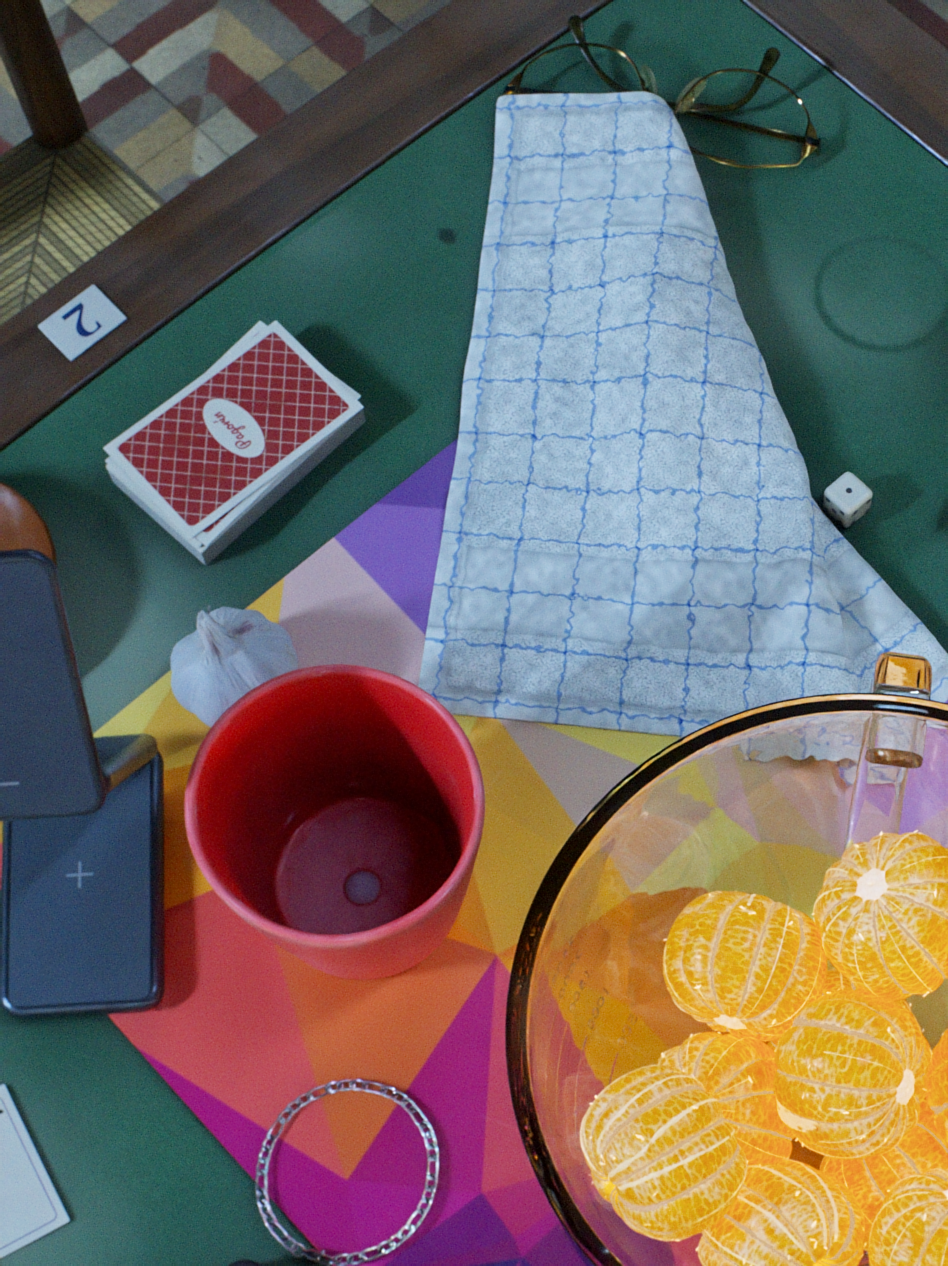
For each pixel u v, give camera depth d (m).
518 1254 0.838
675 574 0.945
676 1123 0.729
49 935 0.864
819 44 1.071
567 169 1.026
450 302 1.003
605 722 0.922
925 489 0.978
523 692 0.925
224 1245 0.835
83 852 0.878
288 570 0.946
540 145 1.030
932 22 2.017
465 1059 0.866
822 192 1.037
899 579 0.961
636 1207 0.732
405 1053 0.866
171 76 1.949
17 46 1.285
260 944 0.879
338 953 0.797
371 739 0.860
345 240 1.013
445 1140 0.853
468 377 0.979
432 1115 0.857
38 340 0.983
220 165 1.025
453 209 1.023
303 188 1.022
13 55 1.291
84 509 0.952
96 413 0.971
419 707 0.824
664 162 1.016
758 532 0.948
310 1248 0.836
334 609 0.937
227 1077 0.857
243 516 0.942
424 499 0.960
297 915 0.877
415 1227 0.836
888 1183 0.783
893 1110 0.764
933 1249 0.731
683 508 0.951
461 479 0.960
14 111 1.927
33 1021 0.864
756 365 0.978
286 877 0.883
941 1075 0.778
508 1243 0.839
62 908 0.869
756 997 0.774
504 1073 0.865
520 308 0.996
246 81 1.951
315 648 0.930
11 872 0.873
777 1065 0.770
